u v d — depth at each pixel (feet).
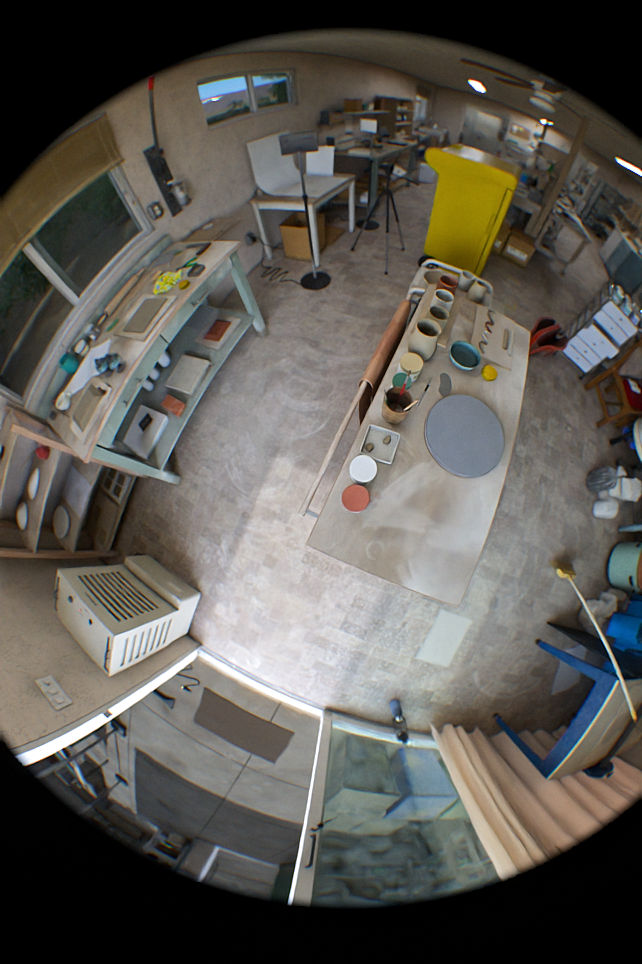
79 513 3.819
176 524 5.479
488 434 2.901
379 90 3.359
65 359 2.956
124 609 3.086
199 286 3.583
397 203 8.352
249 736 4.285
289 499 5.610
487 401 3.067
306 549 5.389
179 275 3.530
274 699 4.606
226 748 4.123
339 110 3.609
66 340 2.907
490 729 4.234
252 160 3.745
